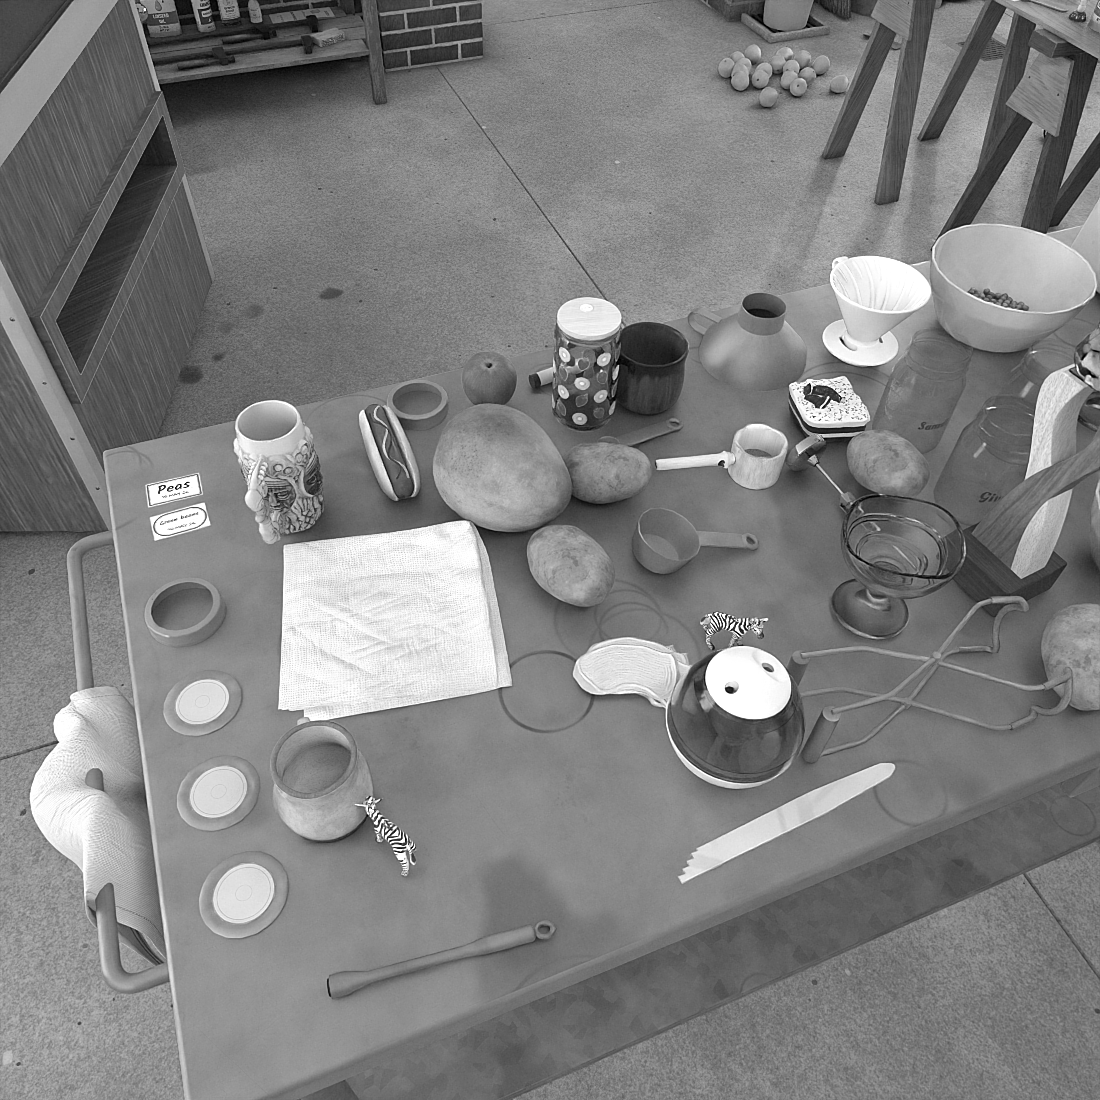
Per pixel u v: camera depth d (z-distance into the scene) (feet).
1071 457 2.658
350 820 2.446
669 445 3.553
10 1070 4.765
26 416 5.971
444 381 3.771
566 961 2.337
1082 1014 5.028
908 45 9.392
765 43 13.194
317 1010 2.254
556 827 2.563
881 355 3.838
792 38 13.263
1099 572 3.185
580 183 10.598
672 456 3.515
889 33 9.781
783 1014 5.001
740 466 3.357
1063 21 7.722
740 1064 4.843
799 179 10.745
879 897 4.577
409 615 2.999
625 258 9.634
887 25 9.489
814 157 11.086
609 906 2.427
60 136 5.924
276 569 3.130
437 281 9.311
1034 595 3.090
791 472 3.471
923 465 3.225
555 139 11.259
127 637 2.946
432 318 8.916
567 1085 4.766
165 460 3.453
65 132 5.991
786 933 4.458
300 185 10.459
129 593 3.054
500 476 2.982
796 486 3.424
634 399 3.565
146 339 7.283
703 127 11.526
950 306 3.833
